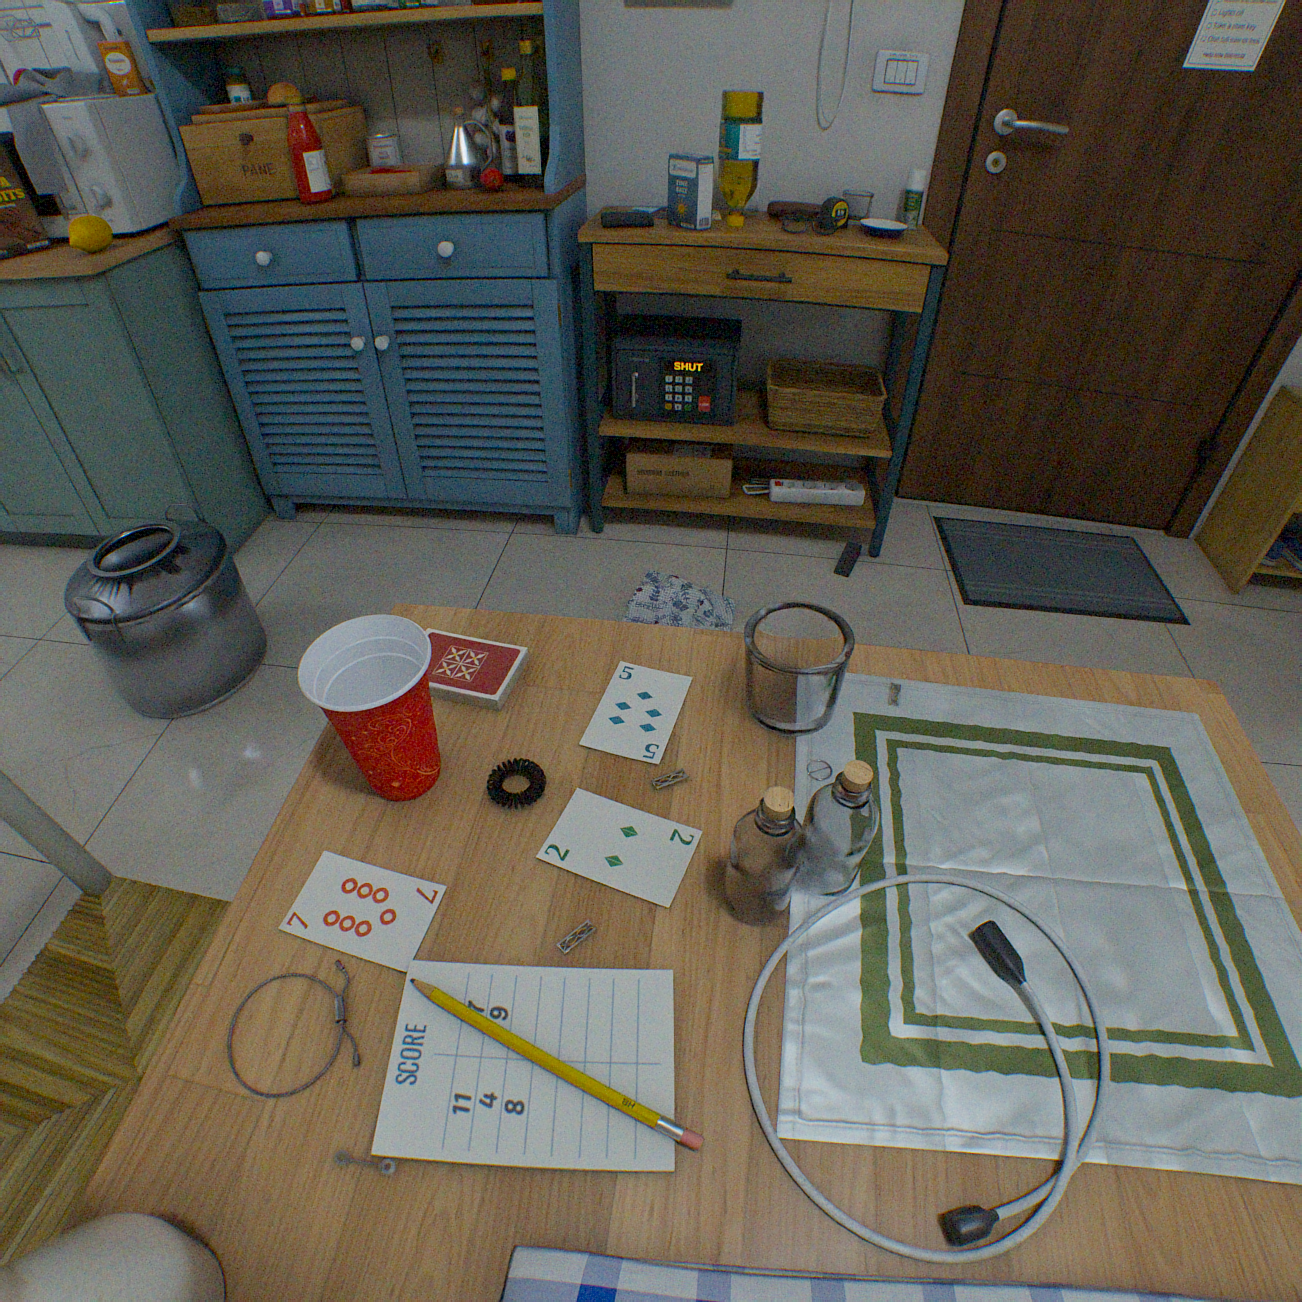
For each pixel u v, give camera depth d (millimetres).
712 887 432
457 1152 319
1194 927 397
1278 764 1417
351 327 1644
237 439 1930
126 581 1360
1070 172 1474
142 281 1486
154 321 1545
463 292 1558
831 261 1437
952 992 379
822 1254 291
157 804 1365
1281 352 1637
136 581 1363
